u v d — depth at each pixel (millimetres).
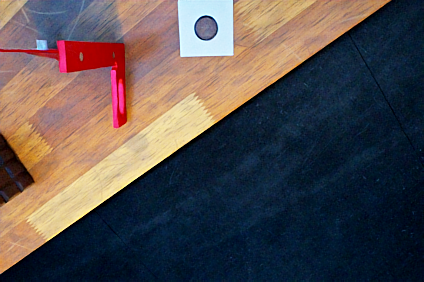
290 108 1132
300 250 1322
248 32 281
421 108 1091
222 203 1279
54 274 1480
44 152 337
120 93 303
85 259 1434
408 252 1283
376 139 1141
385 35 1025
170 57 294
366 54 1050
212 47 287
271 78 293
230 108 305
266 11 274
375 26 1019
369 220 1250
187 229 1333
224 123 1170
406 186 1190
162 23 285
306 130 1153
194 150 1215
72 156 336
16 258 390
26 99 319
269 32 280
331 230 1279
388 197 1211
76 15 288
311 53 282
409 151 1145
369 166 1177
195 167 1238
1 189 307
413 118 1105
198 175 1248
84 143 330
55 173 345
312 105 1121
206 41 286
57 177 346
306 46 281
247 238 1323
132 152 329
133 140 324
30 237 377
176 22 283
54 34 296
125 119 314
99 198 350
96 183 344
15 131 332
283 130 1160
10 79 314
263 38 282
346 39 1040
